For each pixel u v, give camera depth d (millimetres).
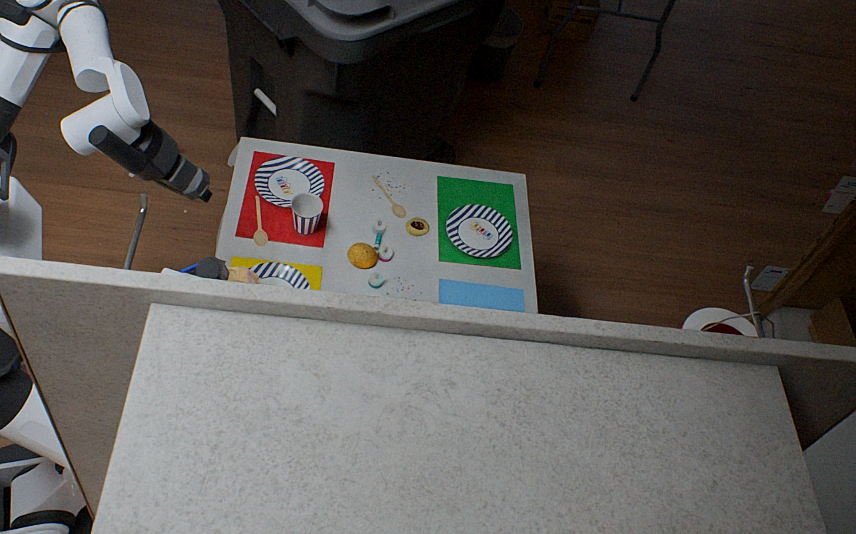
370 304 726
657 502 682
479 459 676
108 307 717
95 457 971
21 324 739
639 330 765
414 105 2594
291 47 2272
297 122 2500
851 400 854
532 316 751
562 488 674
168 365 675
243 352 696
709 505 689
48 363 795
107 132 1202
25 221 1256
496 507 653
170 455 629
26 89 1344
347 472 648
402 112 2574
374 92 2378
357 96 2339
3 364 1094
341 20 2076
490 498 657
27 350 776
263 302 710
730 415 749
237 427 654
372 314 725
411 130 2703
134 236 840
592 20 3957
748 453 728
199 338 696
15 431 1124
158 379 666
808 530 692
